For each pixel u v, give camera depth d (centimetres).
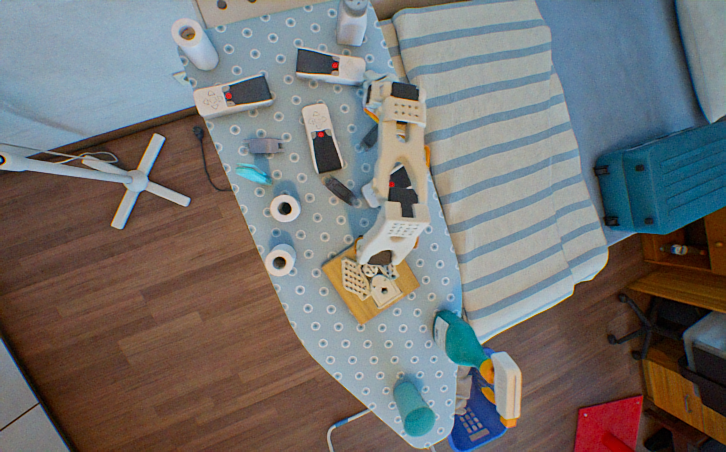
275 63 48.5
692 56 119.4
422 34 88.0
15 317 114.3
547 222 102.8
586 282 176.8
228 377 135.1
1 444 95.2
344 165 52.4
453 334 50.2
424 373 59.0
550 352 174.9
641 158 98.9
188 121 123.4
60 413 120.4
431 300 58.0
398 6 98.2
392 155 31.5
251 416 138.7
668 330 167.6
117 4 59.8
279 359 139.7
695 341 135.6
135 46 73.7
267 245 50.6
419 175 31.9
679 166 100.5
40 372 117.7
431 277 57.6
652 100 123.1
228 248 131.0
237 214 130.8
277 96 49.0
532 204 100.9
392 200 30.4
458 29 90.3
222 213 129.4
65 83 76.9
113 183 118.9
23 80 70.0
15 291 113.6
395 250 35.9
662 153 98.2
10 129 86.8
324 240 52.6
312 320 53.2
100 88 84.8
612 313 183.9
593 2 112.8
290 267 44.4
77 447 122.8
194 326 130.2
